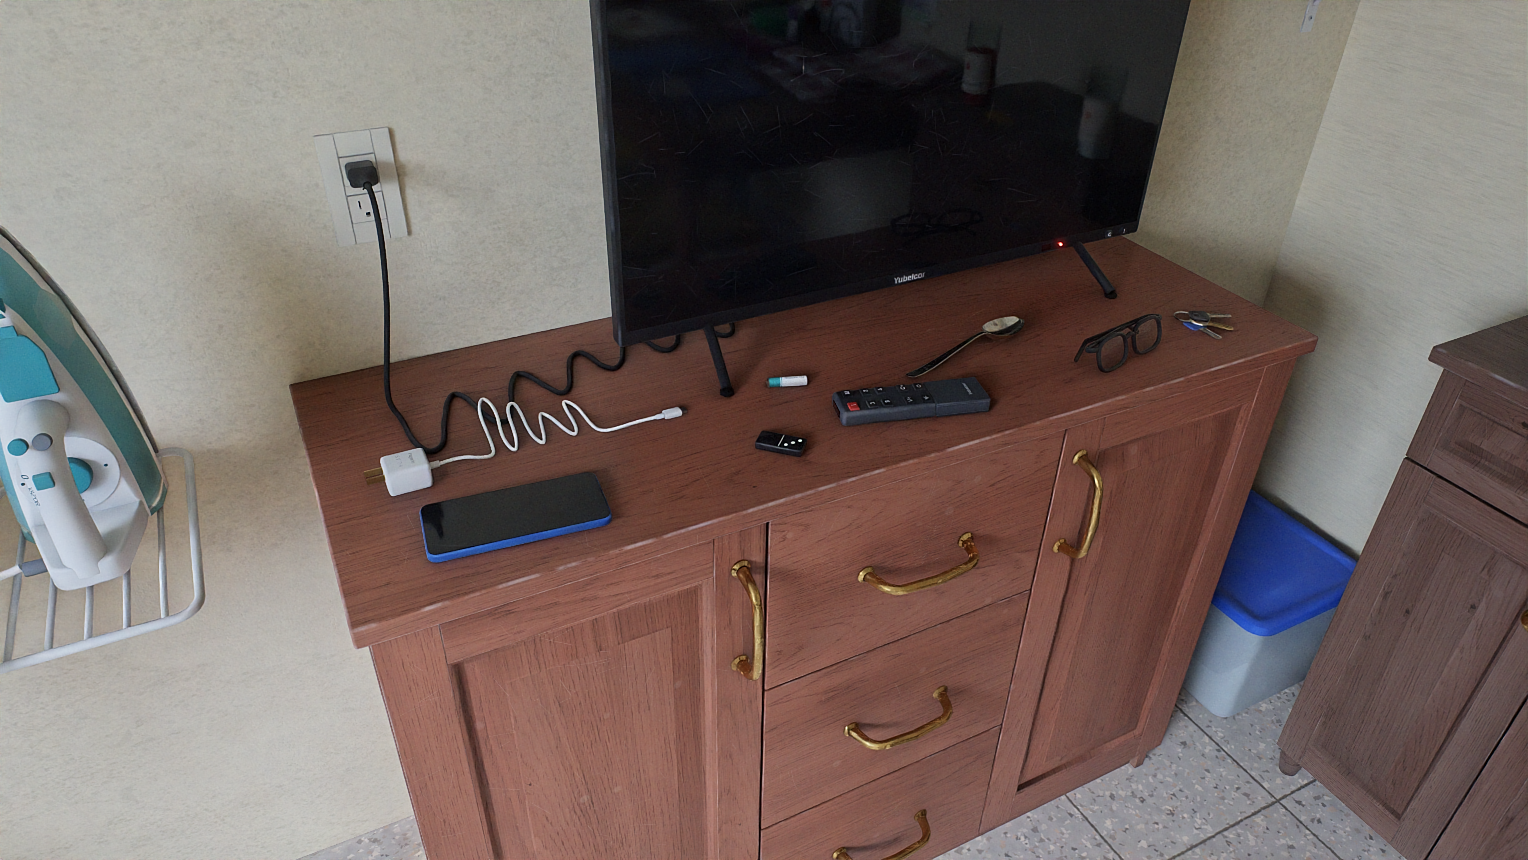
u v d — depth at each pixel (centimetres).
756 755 115.2
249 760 133.3
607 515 91.0
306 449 100.1
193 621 119.5
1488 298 151.3
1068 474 115.5
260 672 127.3
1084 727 149.5
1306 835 159.9
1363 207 165.0
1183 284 134.3
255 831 139.8
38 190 91.1
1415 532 135.5
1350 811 163.6
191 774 130.2
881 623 113.5
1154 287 133.4
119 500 87.4
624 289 105.0
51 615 80.1
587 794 105.2
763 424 105.1
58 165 90.9
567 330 121.0
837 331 121.9
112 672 118.0
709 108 99.2
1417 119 154.2
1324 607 167.4
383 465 93.9
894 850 141.4
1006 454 108.5
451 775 94.7
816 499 96.8
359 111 100.0
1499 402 121.6
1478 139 147.3
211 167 96.5
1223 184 164.5
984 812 148.2
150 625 79.0
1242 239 173.9
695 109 98.6
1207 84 151.5
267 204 100.4
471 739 94.3
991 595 120.7
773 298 114.3
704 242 106.6
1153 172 155.7
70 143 90.5
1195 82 150.2
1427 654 137.9
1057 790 155.7
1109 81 121.0
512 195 111.3
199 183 96.7
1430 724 140.4
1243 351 119.6
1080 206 129.2
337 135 99.7
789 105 103.1
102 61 88.5
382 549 88.0
